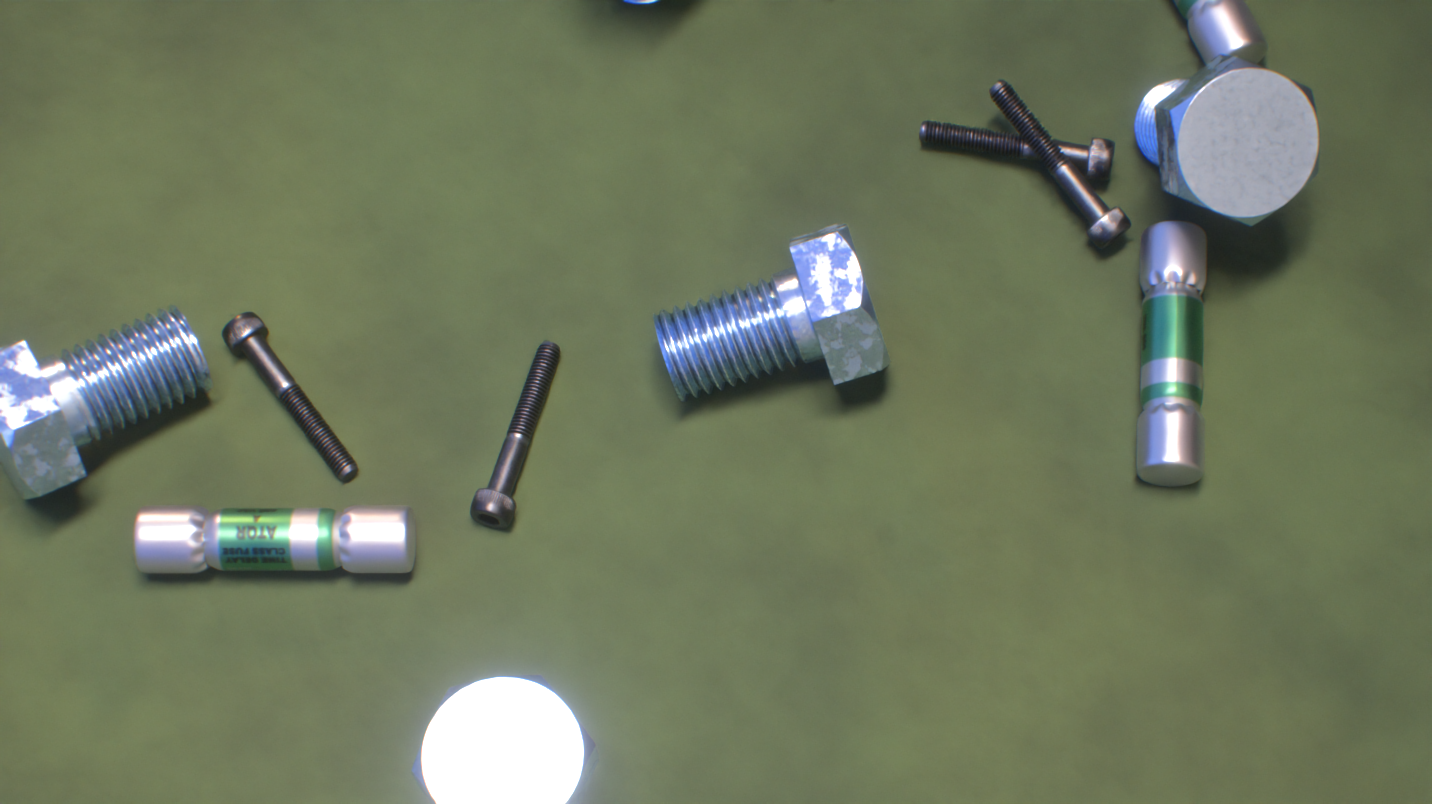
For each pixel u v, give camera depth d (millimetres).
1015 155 563
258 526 527
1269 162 526
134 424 540
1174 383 537
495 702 485
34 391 520
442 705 485
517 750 482
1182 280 545
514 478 539
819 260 529
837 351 530
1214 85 521
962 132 563
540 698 485
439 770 480
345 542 526
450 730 483
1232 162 525
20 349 523
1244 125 524
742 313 534
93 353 532
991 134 562
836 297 526
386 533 526
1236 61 522
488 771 480
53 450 523
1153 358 541
